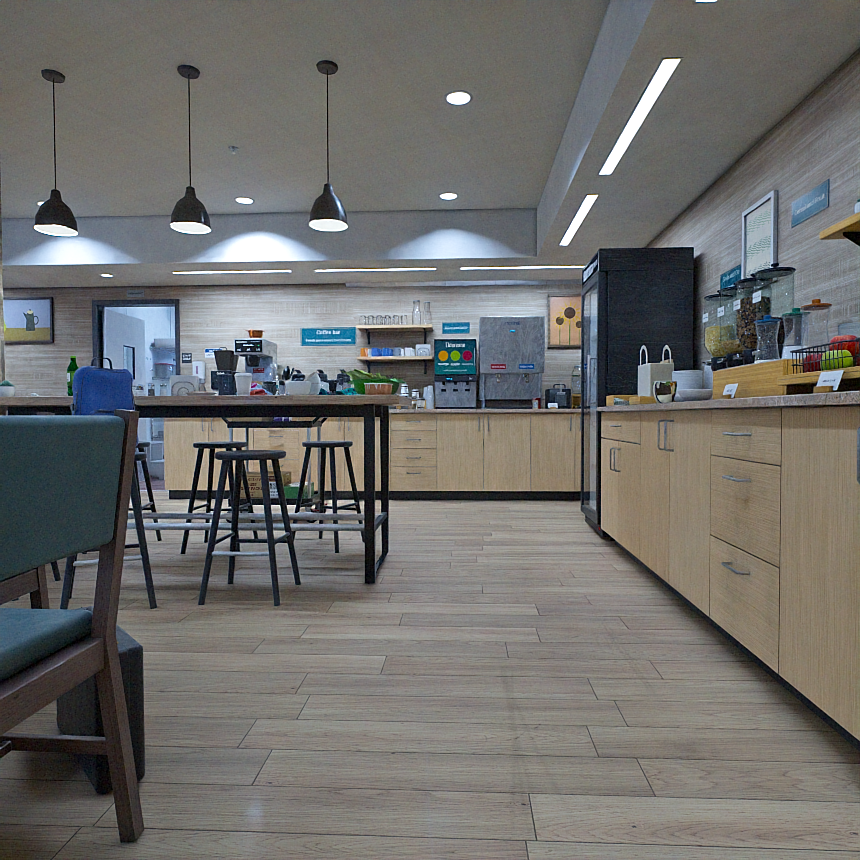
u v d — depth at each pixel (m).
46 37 3.095
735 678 1.982
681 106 2.906
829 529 1.522
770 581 1.815
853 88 2.486
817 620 1.574
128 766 1.234
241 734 1.643
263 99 3.707
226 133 4.152
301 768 1.483
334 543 3.818
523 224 5.666
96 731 1.376
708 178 3.793
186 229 3.499
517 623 2.513
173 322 9.417
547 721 1.707
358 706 1.799
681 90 2.763
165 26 3.010
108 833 1.254
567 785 1.413
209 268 6.065
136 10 2.891
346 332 6.777
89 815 1.312
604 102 2.934
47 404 3.098
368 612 2.658
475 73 3.432
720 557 2.169
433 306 6.724
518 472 6.057
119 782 1.224
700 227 4.094
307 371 6.812
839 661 1.482
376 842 1.226
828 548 1.526
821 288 2.710
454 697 1.855
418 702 1.823
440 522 4.888
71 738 1.242
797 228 2.904
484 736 1.629
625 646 2.258
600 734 1.637
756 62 2.545
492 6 2.870
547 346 6.673
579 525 4.736
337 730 1.662
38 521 0.989
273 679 1.985
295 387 3.070
